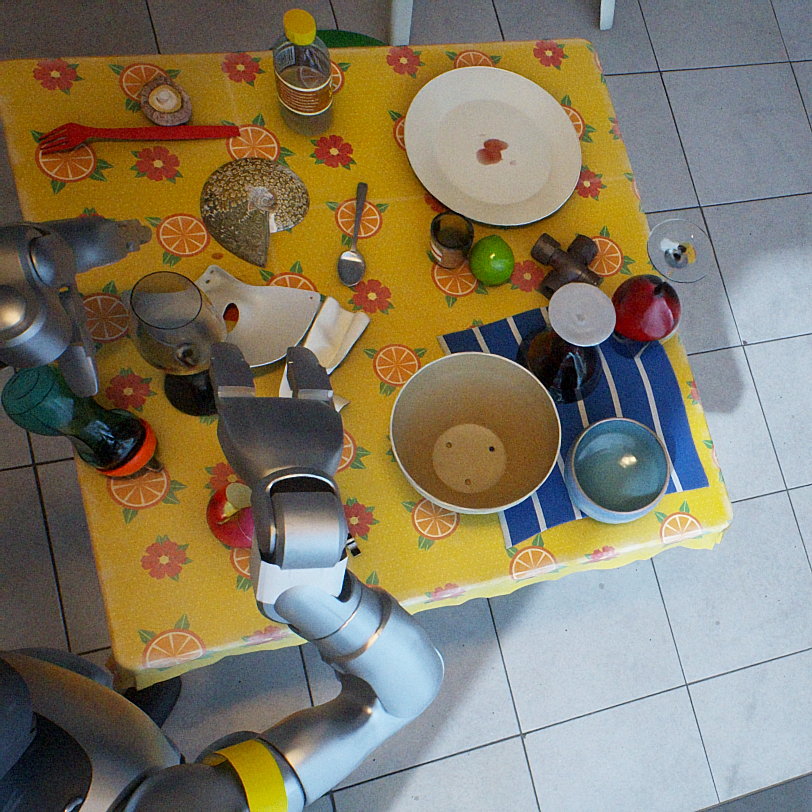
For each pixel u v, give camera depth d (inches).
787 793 81.28
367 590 32.94
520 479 48.98
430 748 74.37
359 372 49.46
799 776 81.97
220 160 50.00
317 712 33.43
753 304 91.05
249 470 31.12
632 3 94.79
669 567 82.87
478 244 50.82
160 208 48.65
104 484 45.14
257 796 30.98
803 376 90.77
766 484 87.18
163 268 48.03
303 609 30.87
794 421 89.42
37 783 28.81
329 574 30.75
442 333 51.13
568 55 57.05
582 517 50.87
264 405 32.33
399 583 47.65
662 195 90.95
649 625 81.23
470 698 75.97
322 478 30.99
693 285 89.73
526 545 49.79
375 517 48.05
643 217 56.02
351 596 31.98
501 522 49.64
